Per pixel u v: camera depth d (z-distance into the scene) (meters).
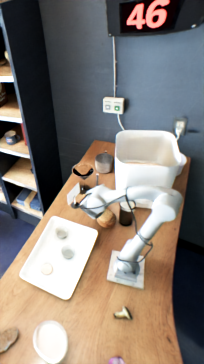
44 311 0.875
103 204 0.762
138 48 1.172
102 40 1.269
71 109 1.666
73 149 1.870
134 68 1.248
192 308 1.475
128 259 0.812
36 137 1.638
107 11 1.113
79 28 1.309
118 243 1.024
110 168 1.377
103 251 1.015
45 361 0.748
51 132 1.801
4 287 0.998
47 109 1.682
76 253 1.039
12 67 1.301
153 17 1.008
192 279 1.573
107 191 0.768
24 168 2.087
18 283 0.998
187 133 1.251
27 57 1.374
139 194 0.656
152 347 0.735
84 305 0.853
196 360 1.356
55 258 1.045
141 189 0.653
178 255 1.693
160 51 1.112
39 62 1.483
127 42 1.191
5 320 0.881
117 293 0.854
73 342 0.767
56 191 2.100
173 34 1.044
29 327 0.839
